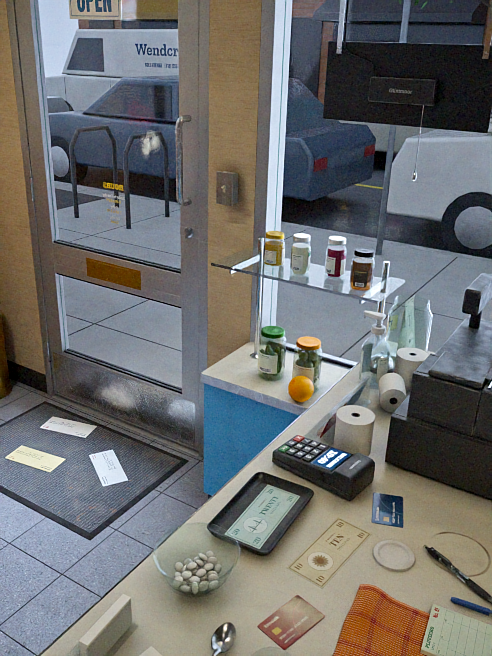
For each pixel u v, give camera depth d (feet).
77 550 7.600
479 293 4.364
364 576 3.291
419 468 4.041
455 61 6.006
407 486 3.980
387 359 5.036
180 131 7.526
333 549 3.460
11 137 9.372
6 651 6.322
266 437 7.267
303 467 3.978
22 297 10.453
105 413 10.301
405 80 6.211
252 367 7.562
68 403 10.663
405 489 3.952
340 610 3.088
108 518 8.097
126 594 3.140
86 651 2.688
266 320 8.131
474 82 5.978
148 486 8.701
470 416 3.797
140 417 9.870
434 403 3.895
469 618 3.021
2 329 10.546
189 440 9.452
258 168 7.355
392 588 3.223
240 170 7.490
